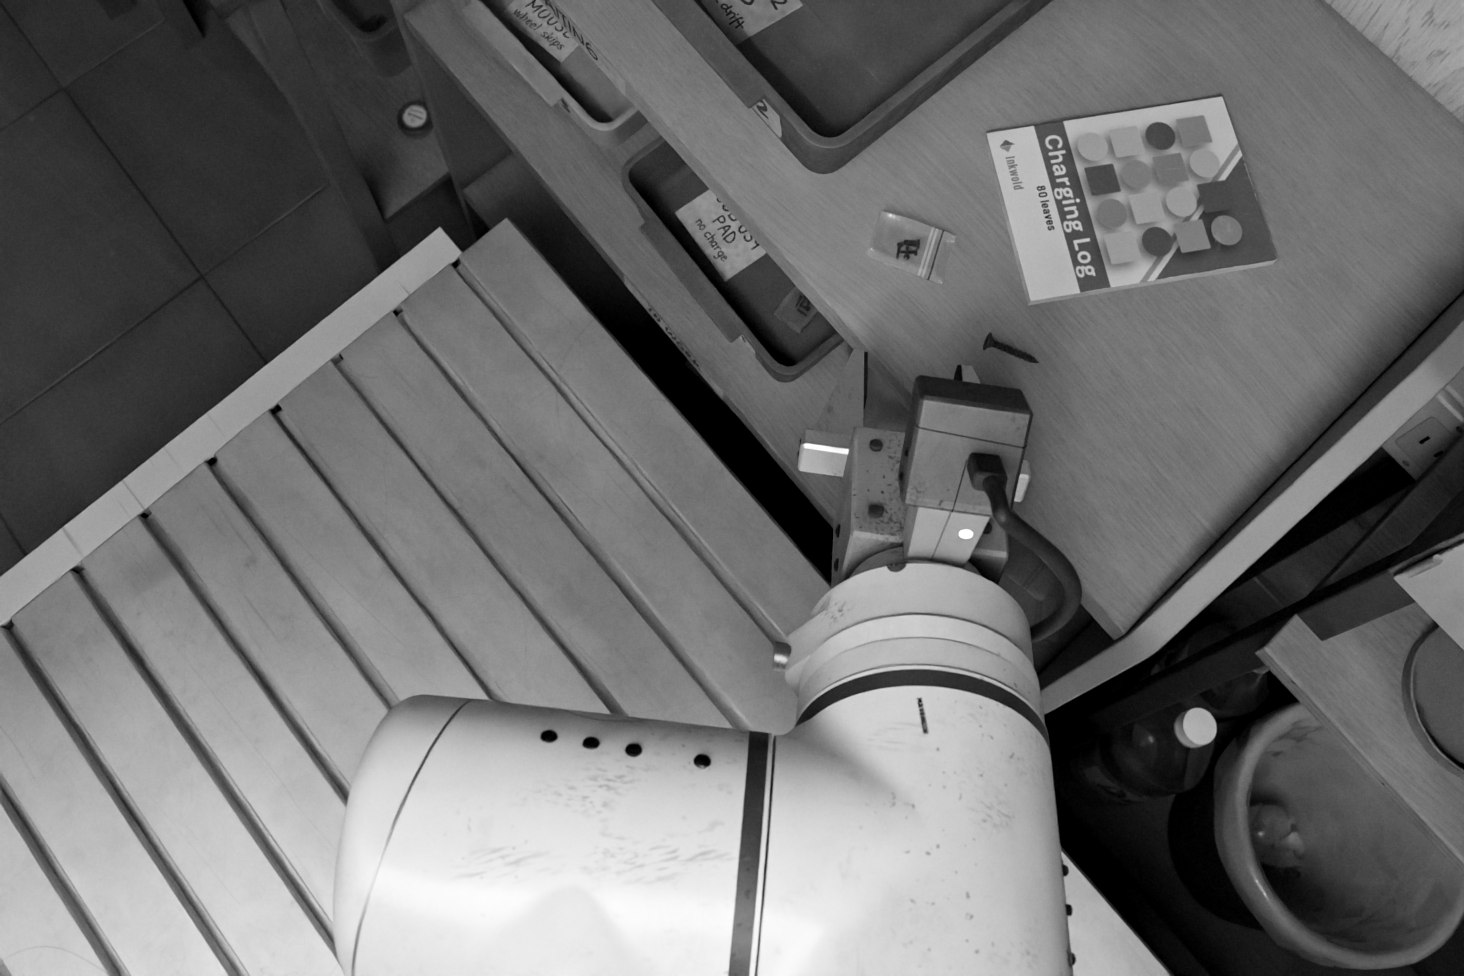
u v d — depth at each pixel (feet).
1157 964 2.647
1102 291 2.236
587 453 2.993
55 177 5.980
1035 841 1.316
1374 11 2.378
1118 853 4.384
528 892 1.250
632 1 2.429
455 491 2.958
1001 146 2.313
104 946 2.667
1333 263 2.268
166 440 5.567
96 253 5.855
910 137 2.340
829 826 1.277
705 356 3.193
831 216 2.284
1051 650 2.964
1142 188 2.289
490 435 3.004
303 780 2.743
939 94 2.371
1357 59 2.409
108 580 2.879
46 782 2.735
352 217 4.677
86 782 2.736
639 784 1.299
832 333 3.210
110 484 5.498
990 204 2.297
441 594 2.879
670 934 1.243
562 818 1.273
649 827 1.270
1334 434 2.008
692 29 2.215
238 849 2.696
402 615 2.862
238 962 2.661
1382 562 2.162
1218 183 2.294
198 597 2.875
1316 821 4.288
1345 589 2.231
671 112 2.350
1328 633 2.360
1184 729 3.502
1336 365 2.203
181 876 2.714
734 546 2.925
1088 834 5.081
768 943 1.240
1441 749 2.330
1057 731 4.042
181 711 2.826
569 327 3.097
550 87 3.251
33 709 2.784
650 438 3.007
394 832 1.266
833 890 1.246
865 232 2.275
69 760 2.750
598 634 2.854
